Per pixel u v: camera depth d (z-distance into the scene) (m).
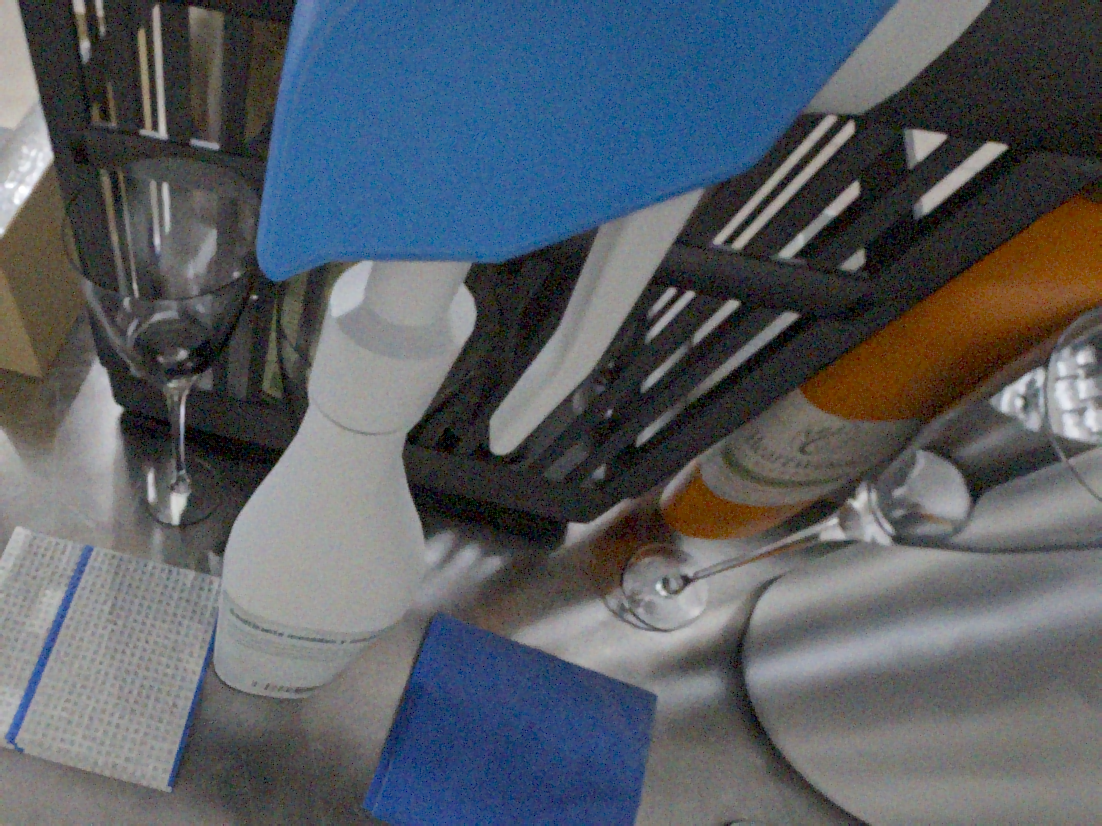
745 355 0.311
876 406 0.200
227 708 0.290
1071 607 0.180
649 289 0.190
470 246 0.066
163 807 0.274
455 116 0.055
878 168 0.196
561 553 0.318
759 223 0.664
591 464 0.269
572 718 0.276
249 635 0.197
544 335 0.216
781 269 0.172
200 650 0.288
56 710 0.278
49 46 0.177
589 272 0.075
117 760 0.270
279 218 0.067
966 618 0.205
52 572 0.304
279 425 0.310
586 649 0.299
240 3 0.154
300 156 0.060
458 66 0.051
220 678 0.295
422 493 0.332
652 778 0.276
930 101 0.133
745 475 0.256
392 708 0.289
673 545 0.319
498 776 0.267
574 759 0.269
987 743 0.204
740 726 0.285
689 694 0.290
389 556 0.137
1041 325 0.160
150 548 0.321
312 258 0.071
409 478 0.318
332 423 0.098
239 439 0.344
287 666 0.221
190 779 0.278
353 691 0.292
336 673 0.237
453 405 0.261
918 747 0.223
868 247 0.190
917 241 0.157
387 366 0.082
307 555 0.137
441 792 0.264
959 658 0.206
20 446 0.345
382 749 0.282
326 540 0.130
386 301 0.077
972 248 0.154
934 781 0.224
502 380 0.269
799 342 0.190
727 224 0.275
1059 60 0.122
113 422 0.351
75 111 0.192
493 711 0.277
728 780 0.276
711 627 0.302
